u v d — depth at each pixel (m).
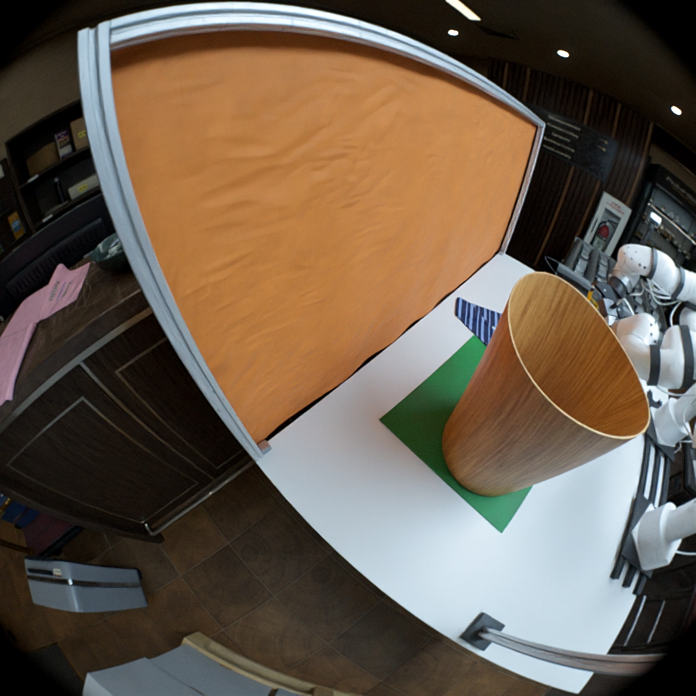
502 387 0.276
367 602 0.826
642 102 0.896
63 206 1.075
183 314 0.233
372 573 0.339
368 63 0.181
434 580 0.325
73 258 0.462
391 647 0.667
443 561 0.346
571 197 1.729
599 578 0.249
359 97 0.207
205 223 0.200
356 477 0.451
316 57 0.151
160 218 0.167
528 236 2.308
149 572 0.790
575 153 1.421
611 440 0.172
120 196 0.119
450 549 0.359
